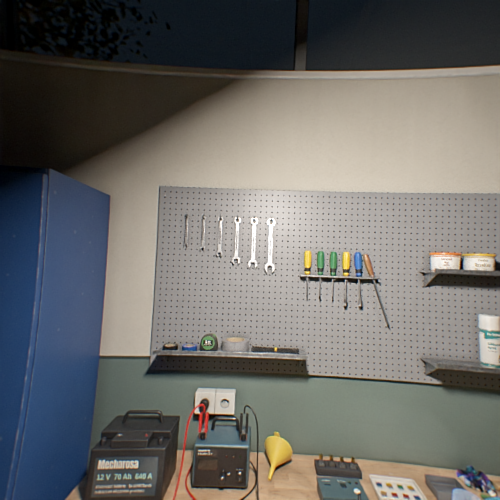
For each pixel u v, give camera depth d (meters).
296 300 1.454
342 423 1.449
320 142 1.511
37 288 1.071
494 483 1.346
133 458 1.148
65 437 1.276
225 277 1.463
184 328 1.454
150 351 1.474
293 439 1.448
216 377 1.465
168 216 1.480
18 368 1.056
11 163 1.522
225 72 1.511
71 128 1.527
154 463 1.146
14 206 1.081
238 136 1.517
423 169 1.498
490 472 1.435
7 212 1.080
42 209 1.081
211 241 1.472
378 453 1.442
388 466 1.401
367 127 1.511
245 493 1.200
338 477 1.241
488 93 1.510
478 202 1.465
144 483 1.144
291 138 1.513
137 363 1.472
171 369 1.446
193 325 1.454
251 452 1.435
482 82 1.513
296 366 1.440
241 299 1.457
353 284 1.454
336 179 1.501
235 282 1.461
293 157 1.509
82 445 1.396
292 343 1.445
